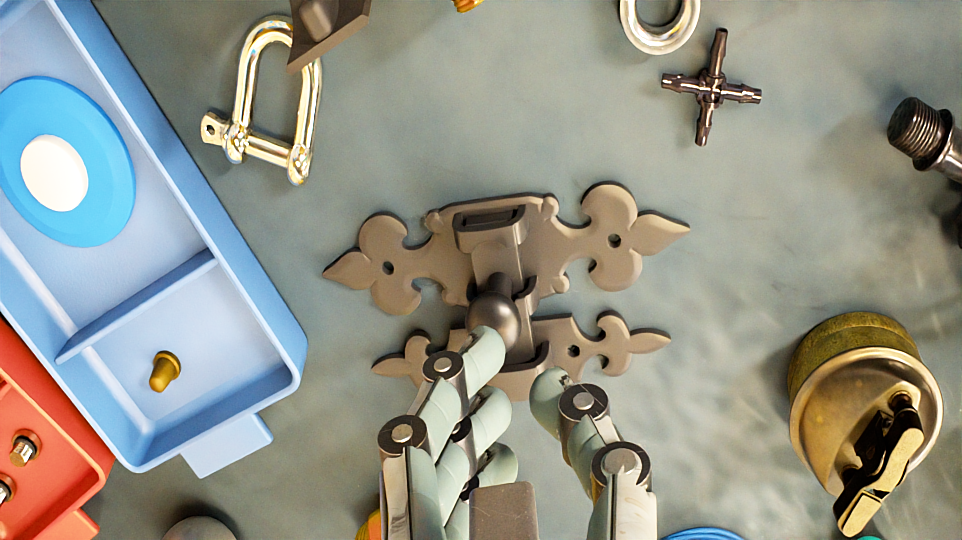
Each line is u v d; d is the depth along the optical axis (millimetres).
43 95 338
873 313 341
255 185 353
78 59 334
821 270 338
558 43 311
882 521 389
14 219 371
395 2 312
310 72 318
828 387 329
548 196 335
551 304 360
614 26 306
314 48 213
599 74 315
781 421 372
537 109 323
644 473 255
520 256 345
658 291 351
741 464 385
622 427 384
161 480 435
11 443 432
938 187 317
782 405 368
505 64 317
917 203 321
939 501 380
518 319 326
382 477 250
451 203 343
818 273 339
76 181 348
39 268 381
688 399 373
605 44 309
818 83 306
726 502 395
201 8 323
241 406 382
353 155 342
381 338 379
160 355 391
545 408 291
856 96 306
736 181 326
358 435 406
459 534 281
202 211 342
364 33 319
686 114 317
